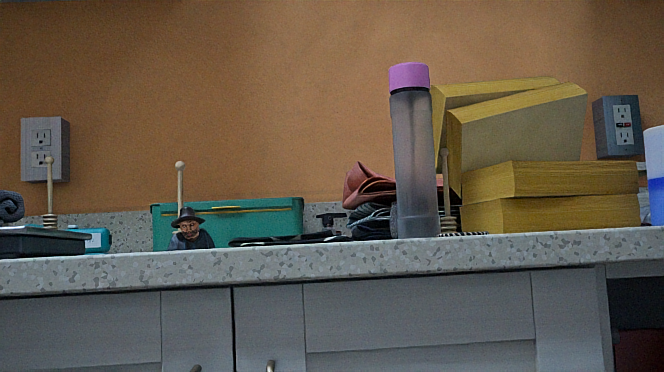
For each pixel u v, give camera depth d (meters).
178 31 1.274
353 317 0.657
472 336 0.662
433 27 1.305
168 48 1.269
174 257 0.622
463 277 0.668
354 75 1.284
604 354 0.688
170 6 1.278
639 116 1.258
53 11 1.264
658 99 1.316
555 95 0.809
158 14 1.275
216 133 1.255
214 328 0.648
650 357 1.160
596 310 0.672
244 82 1.270
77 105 1.245
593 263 0.647
